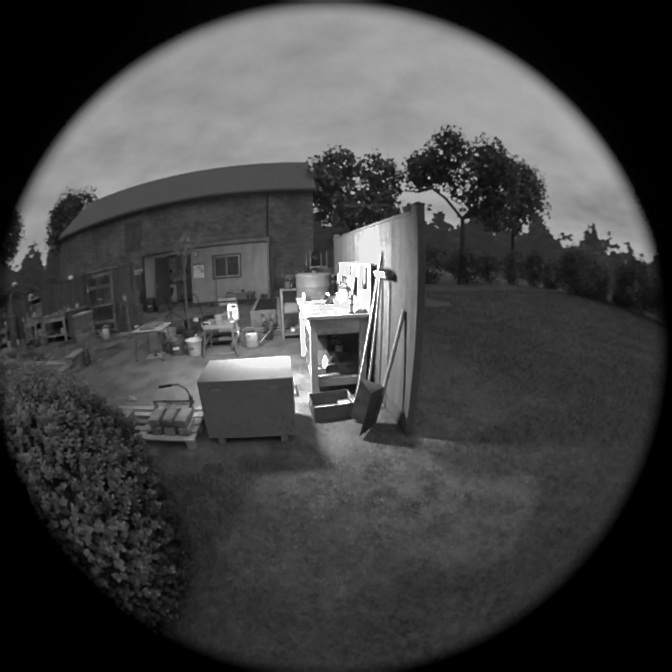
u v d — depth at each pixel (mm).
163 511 971
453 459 1917
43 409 614
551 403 2472
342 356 3481
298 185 12803
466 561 994
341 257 4323
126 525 637
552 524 975
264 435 2203
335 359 3348
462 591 793
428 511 1445
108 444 945
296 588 950
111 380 3256
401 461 1971
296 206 13132
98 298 6023
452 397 2922
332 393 2868
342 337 4635
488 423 2334
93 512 538
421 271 1952
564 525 916
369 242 2948
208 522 1339
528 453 1781
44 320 5064
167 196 11930
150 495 932
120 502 740
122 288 6147
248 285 10066
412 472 1835
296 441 2271
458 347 4663
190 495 1542
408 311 2173
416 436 2276
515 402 2640
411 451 2080
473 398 2850
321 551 1209
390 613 760
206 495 1570
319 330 2870
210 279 9743
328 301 3554
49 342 5395
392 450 2113
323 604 851
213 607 729
